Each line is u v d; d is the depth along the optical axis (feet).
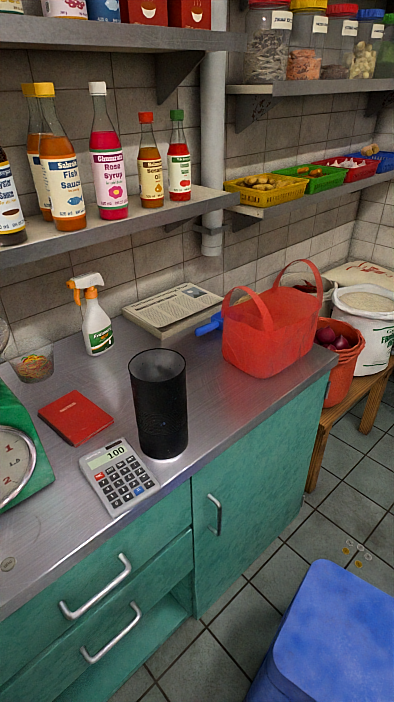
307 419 3.645
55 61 2.778
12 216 2.424
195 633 3.978
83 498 2.285
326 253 6.555
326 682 2.471
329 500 5.209
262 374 3.127
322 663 2.552
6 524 2.158
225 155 4.195
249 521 3.704
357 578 2.983
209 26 3.019
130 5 2.603
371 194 6.412
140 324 3.861
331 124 5.223
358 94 5.358
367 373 5.089
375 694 2.419
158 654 3.837
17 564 1.976
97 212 3.140
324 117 5.064
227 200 3.481
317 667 2.535
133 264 3.958
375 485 5.389
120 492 2.252
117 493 2.256
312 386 3.398
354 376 5.174
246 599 4.230
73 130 3.048
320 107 4.930
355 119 5.550
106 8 2.353
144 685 3.641
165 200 3.423
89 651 2.628
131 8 2.614
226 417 2.817
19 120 2.775
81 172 3.223
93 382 3.177
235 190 4.145
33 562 1.983
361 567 4.486
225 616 4.099
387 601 2.848
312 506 5.140
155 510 2.465
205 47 2.731
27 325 3.449
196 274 4.638
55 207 2.633
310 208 5.693
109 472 2.359
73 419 2.778
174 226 3.912
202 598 3.690
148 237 3.948
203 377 3.205
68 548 2.040
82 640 2.507
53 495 2.306
